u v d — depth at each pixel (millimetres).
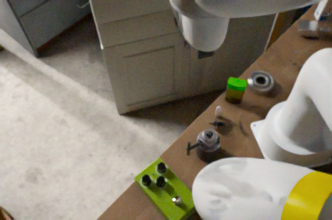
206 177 380
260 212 288
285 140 715
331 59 559
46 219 1590
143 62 1574
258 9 290
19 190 1660
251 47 1718
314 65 572
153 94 1801
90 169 1708
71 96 1930
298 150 705
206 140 718
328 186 271
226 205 327
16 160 1738
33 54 2054
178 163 773
